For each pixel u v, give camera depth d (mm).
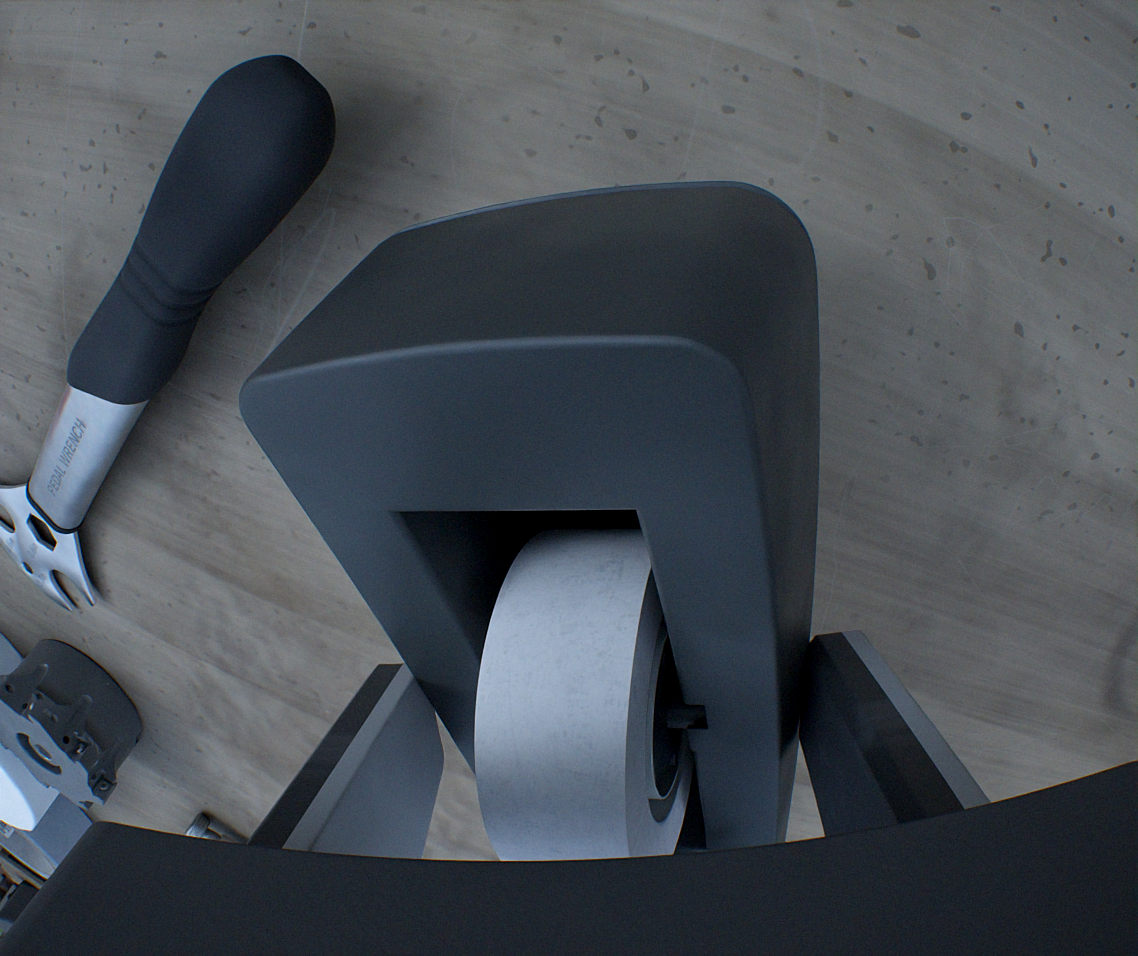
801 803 234
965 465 163
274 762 292
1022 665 186
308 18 145
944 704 199
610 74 140
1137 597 166
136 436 218
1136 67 106
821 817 95
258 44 150
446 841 292
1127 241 126
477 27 140
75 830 396
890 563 181
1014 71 117
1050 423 152
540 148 151
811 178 141
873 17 121
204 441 212
